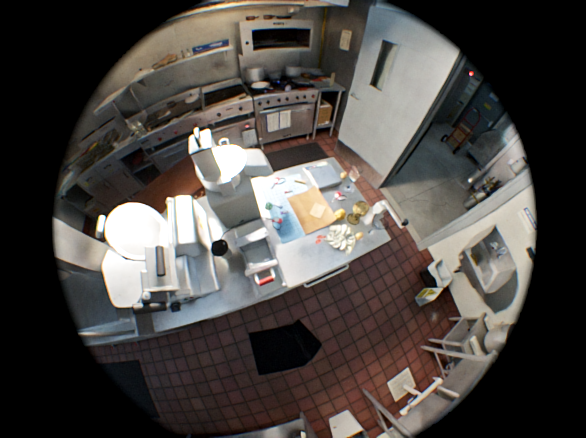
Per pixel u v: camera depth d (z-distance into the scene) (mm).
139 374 1043
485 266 952
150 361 1155
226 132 1954
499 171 1754
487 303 992
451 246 1383
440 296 1593
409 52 844
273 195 1044
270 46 1514
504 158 1574
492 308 929
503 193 731
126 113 1495
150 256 438
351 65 1627
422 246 1782
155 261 446
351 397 1145
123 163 1492
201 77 1700
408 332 1432
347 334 1449
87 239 434
